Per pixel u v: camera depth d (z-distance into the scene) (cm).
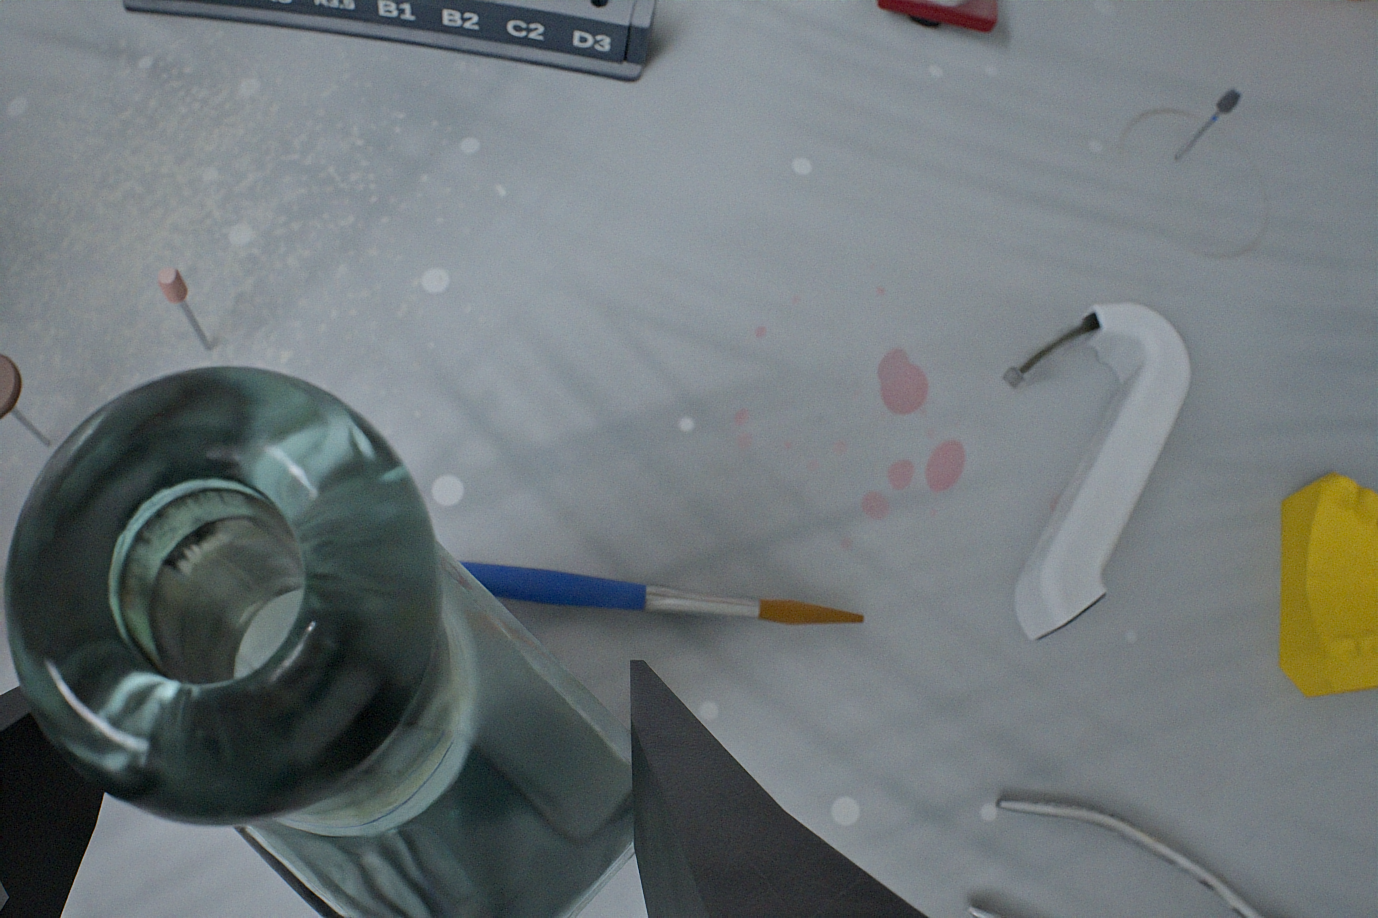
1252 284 38.9
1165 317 37.4
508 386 31.2
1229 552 34.9
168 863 24.7
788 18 38.0
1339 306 39.7
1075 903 29.9
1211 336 37.6
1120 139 39.7
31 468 27.0
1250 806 32.1
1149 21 42.5
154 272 29.7
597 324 32.5
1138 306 34.0
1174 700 32.7
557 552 30.0
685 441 31.9
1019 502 33.7
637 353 32.4
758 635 30.5
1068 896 29.9
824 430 33.0
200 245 30.3
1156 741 32.1
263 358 29.7
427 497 29.6
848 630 31.1
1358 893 31.9
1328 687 32.6
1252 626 34.2
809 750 29.7
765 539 31.5
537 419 31.1
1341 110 43.8
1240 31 43.8
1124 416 32.5
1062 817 30.0
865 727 30.3
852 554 31.9
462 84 34.2
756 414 32.7
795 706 30.1
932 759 30.4
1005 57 39.8
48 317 28.4
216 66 32.4
